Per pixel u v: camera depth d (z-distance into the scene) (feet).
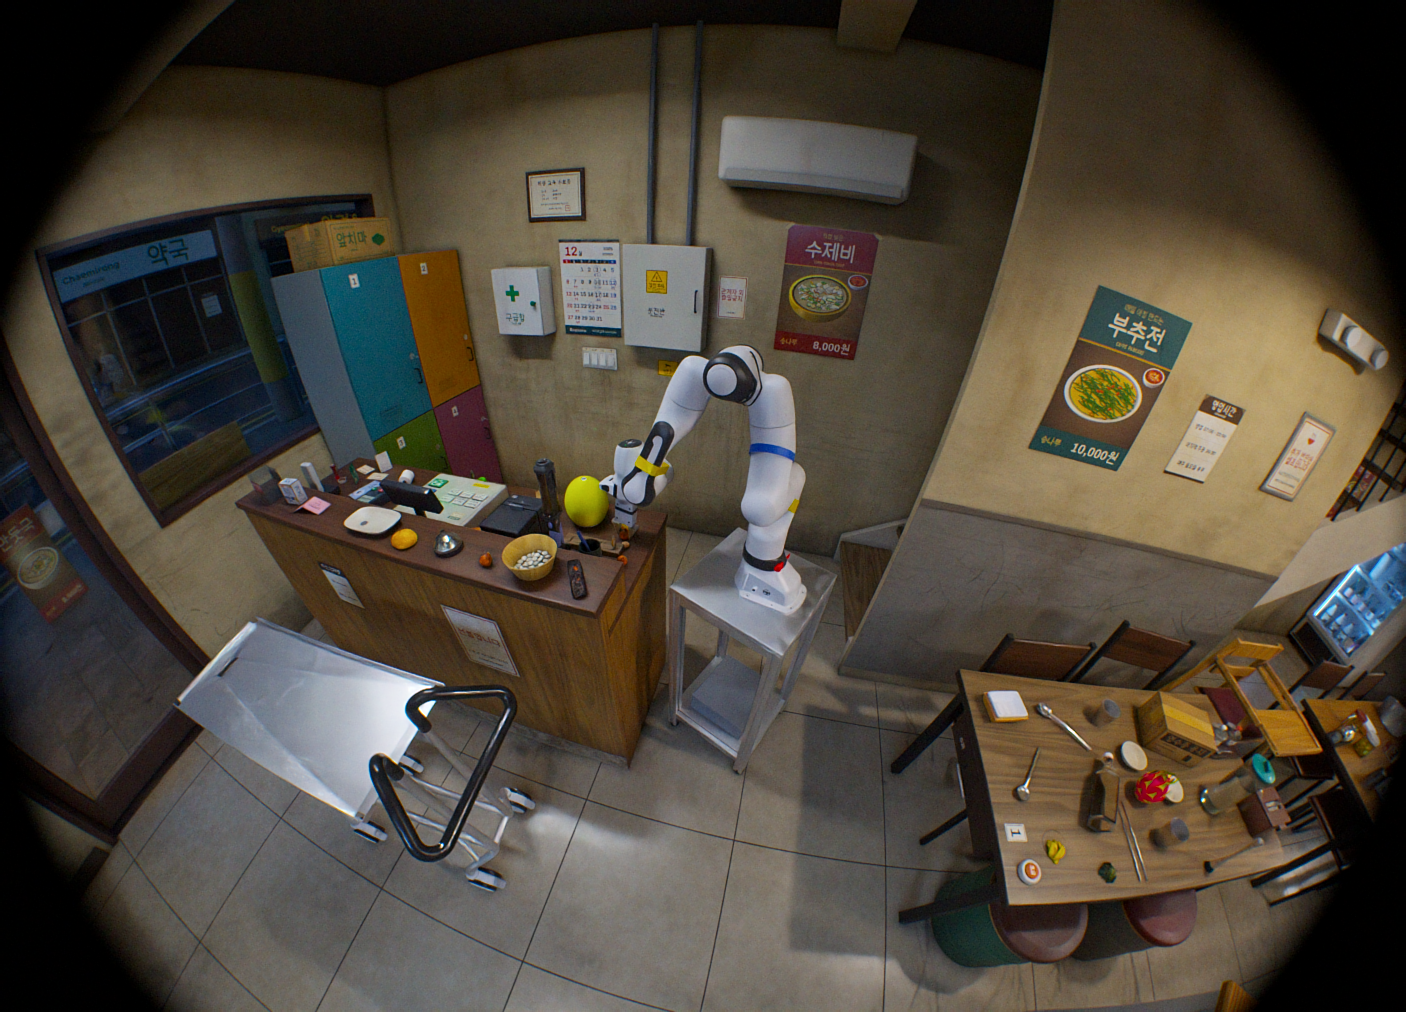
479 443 8.644
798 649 4.977
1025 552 4.434
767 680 3.746
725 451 8.056
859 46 3.822
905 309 5.849
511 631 3.657
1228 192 1.842
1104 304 2.801
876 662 6.139
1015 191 4.460
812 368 6.747
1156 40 1.413
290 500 3.825
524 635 3.638
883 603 5.398
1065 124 2.124
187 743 4.050
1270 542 3.328
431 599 3.716
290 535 3.873
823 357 6.597
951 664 5.820
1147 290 2.601
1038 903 2.162
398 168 5.867
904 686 6.370
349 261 4.800
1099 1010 1.778
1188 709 2.983
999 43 3.140
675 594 4.013
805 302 6.150
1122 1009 1.593
